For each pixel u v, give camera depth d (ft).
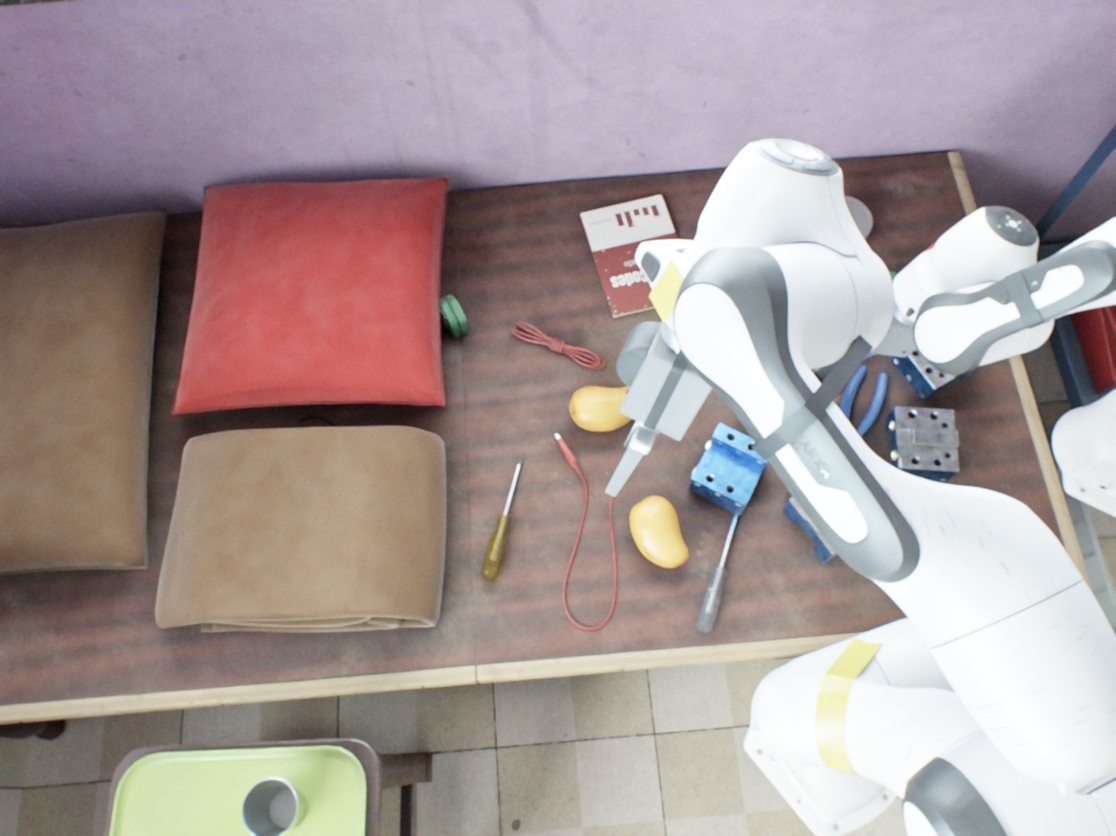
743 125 5.202
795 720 3.116
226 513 4.459
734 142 5.331
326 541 4.370
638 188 5.461
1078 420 4.648
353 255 4.820
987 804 2.090
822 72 4.865
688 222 5.364
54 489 4.383
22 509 4.351
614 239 5.299
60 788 5.868
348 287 4.753
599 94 4.885
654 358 2.713
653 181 5.478
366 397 4.740
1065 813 2.058
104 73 4.485
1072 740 1.896
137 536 4.460
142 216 5.107
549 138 5.174
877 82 4.967
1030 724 1.933
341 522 4.381
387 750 5.910
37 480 4.386
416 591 4.328
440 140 5.118
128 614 4.567
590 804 5.763
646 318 5.130
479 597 4.560
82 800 5.838
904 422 4.678
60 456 4.424
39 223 5.511
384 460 4.481
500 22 4.388
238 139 4.983
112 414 4.561
